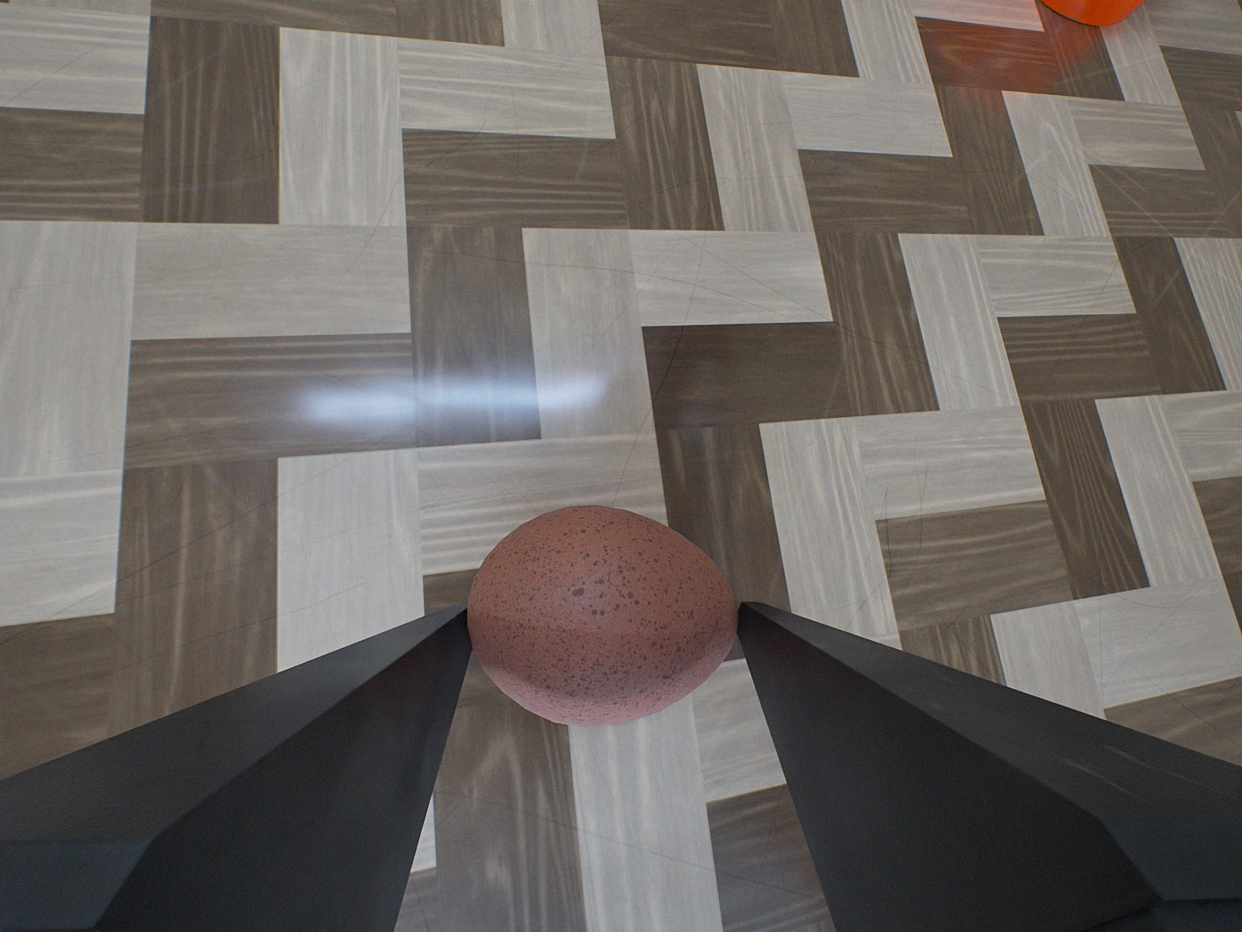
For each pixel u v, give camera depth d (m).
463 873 0.133
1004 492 0.189
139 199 0.151
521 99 0.184
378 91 0.174
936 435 0.189
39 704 0.123
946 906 0.052
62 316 0.141
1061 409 0.202
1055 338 0.209
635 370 0.171
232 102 0.163
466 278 0.166
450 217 0.169
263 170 0.160
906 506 0.180
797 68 0.212
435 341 0.160
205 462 0.141
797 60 0.213
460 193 0.172
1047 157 0.231
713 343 0.179
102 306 0.144
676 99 0.197
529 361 0.164
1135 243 0.230
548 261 0.173
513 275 0.169
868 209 0.204
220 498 0.140
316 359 0.152
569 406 0.164
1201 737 0.184
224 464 0.141
